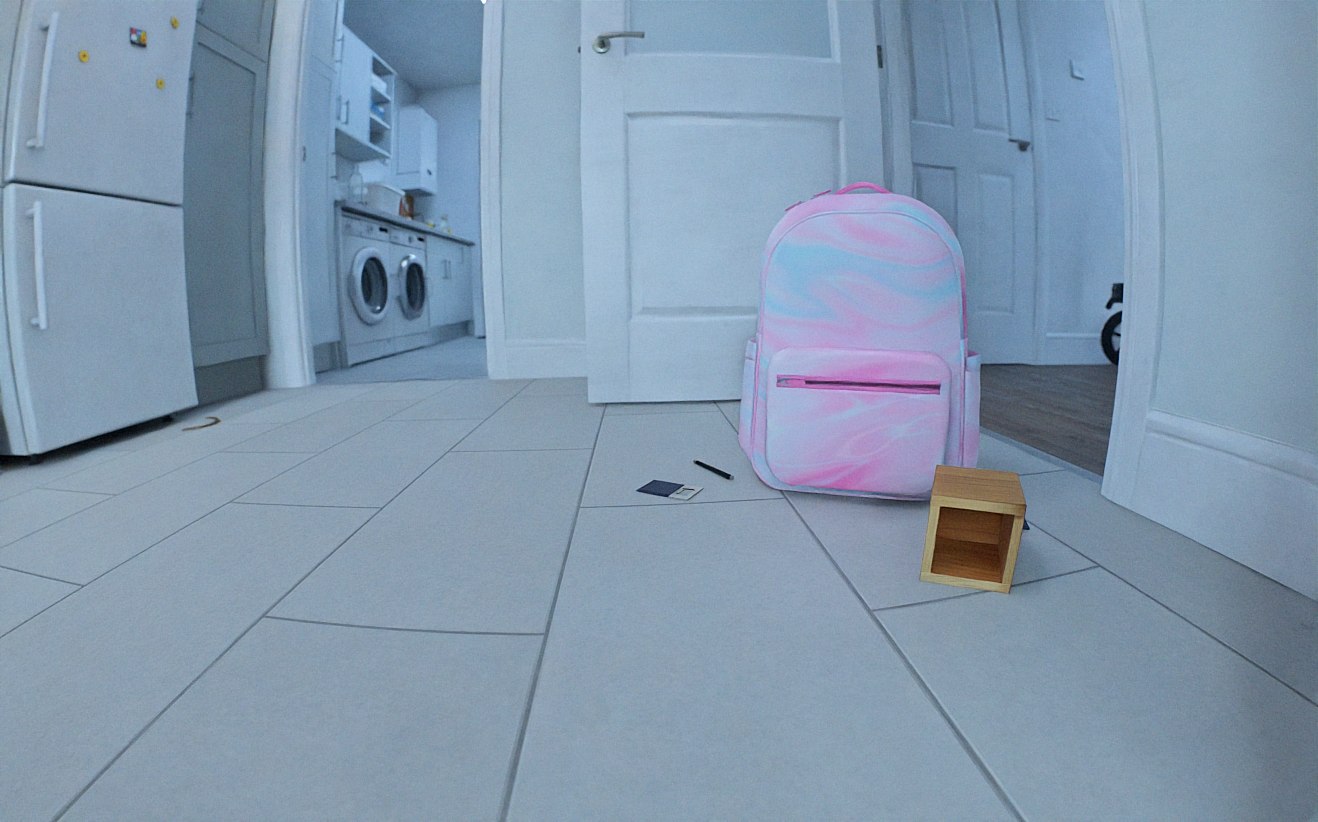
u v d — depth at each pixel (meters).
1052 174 1.975
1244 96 0.369
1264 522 0.383
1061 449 0.895
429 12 3.053
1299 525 0.339
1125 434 0.610
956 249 0.648
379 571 0.530
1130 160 0.555
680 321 1.401
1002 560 0.475
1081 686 0.309
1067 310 2.092
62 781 0.177
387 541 0.606
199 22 1.221
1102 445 0.898
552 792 0.268
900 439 0.661
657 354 1.415
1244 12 0.334
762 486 0.800
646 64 1.275
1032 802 0.224
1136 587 0.419
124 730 0.239
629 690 0.366
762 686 0.365
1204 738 0.224
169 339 1.206
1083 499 0.653
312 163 2.142
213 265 1.509
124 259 1.014
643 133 1.311
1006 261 2.035
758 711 0.339
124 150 0.960
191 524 0.601
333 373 2.330
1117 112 1.937
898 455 0.665
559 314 1.955
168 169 1.139
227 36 1.377
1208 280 0.469
